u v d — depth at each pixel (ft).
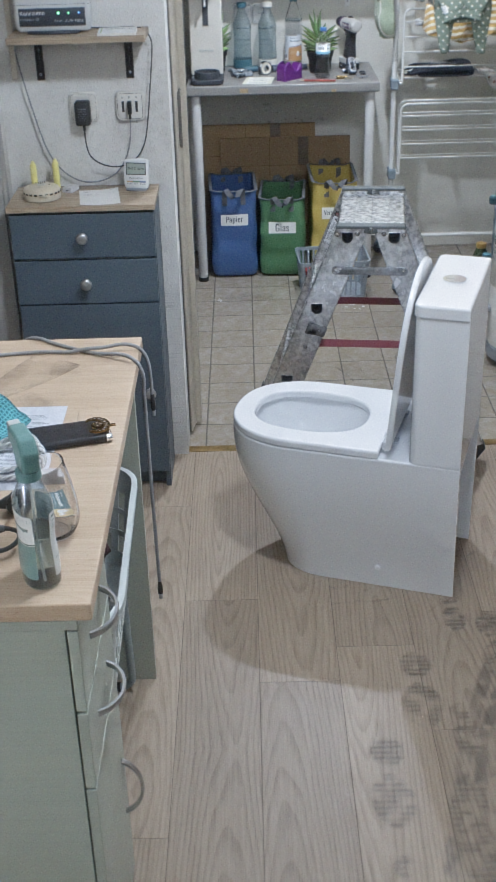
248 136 17.326
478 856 7.385
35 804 5.630
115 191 10.590
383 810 7.751
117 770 6.412
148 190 10.632
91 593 5.129
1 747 5.456
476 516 11.002
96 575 5.265
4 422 6.520
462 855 7.395
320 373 13.976
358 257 16.581
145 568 8.527
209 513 11.181
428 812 7.725
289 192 17.477
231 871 7.331
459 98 16.000
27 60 10.353
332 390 10.358
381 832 7.582
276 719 8.571
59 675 5.252
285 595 9.953
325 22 16.594
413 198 17.819
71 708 5.344
